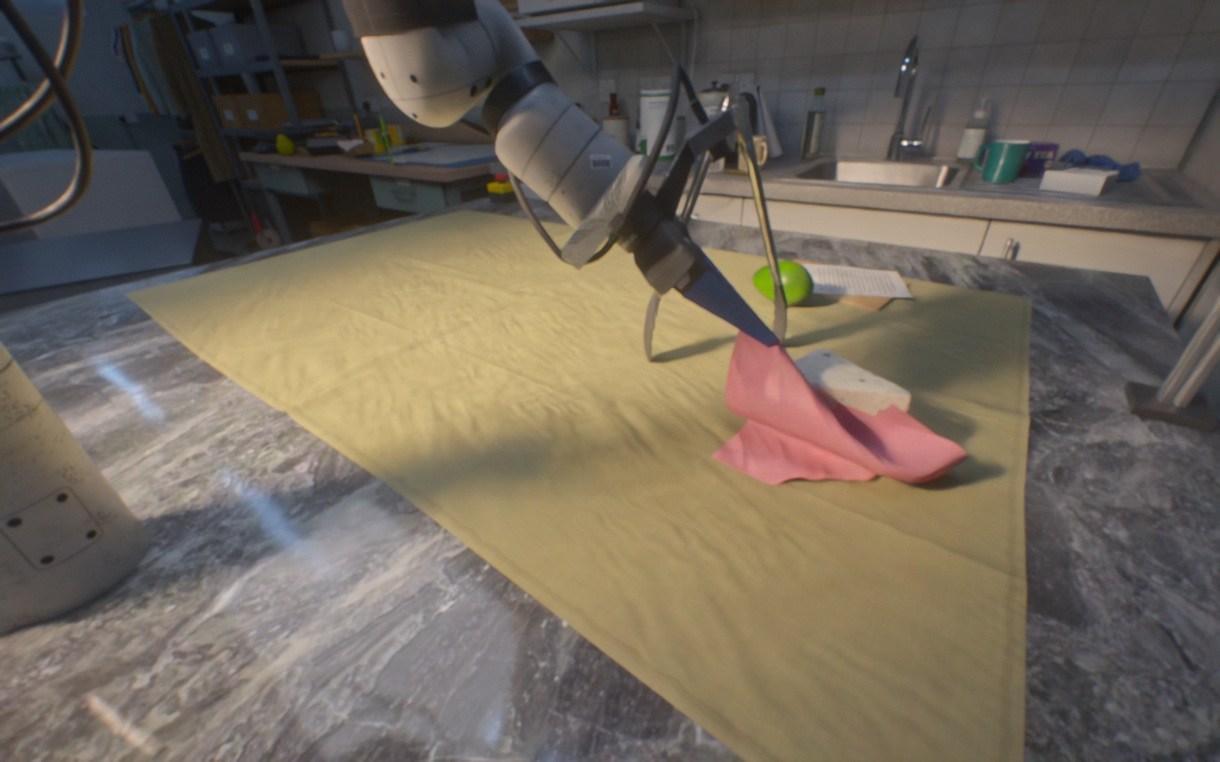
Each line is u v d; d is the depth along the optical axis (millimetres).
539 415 546
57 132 3948
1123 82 1289
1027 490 424
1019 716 276
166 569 385
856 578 355
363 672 311
